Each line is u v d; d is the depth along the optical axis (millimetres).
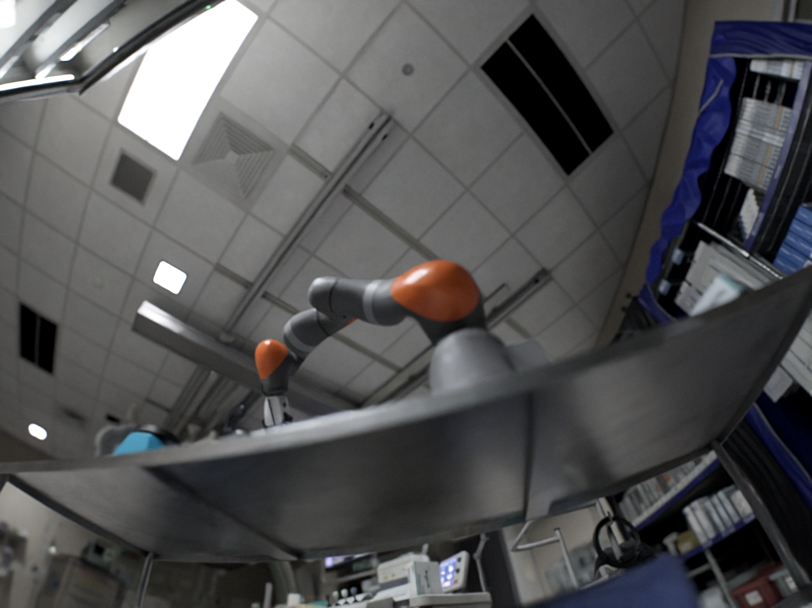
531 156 2308
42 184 2054
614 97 2051
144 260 2558
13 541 3254
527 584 3420
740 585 1066
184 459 449
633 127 2181
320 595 3312
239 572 5589
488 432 481
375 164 2286
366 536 746
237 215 2420
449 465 535
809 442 942
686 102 1909
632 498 2086
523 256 2819
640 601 241
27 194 2073
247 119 2027
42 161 1953
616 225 2688
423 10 1728
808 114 778
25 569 3130
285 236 2541
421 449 494
